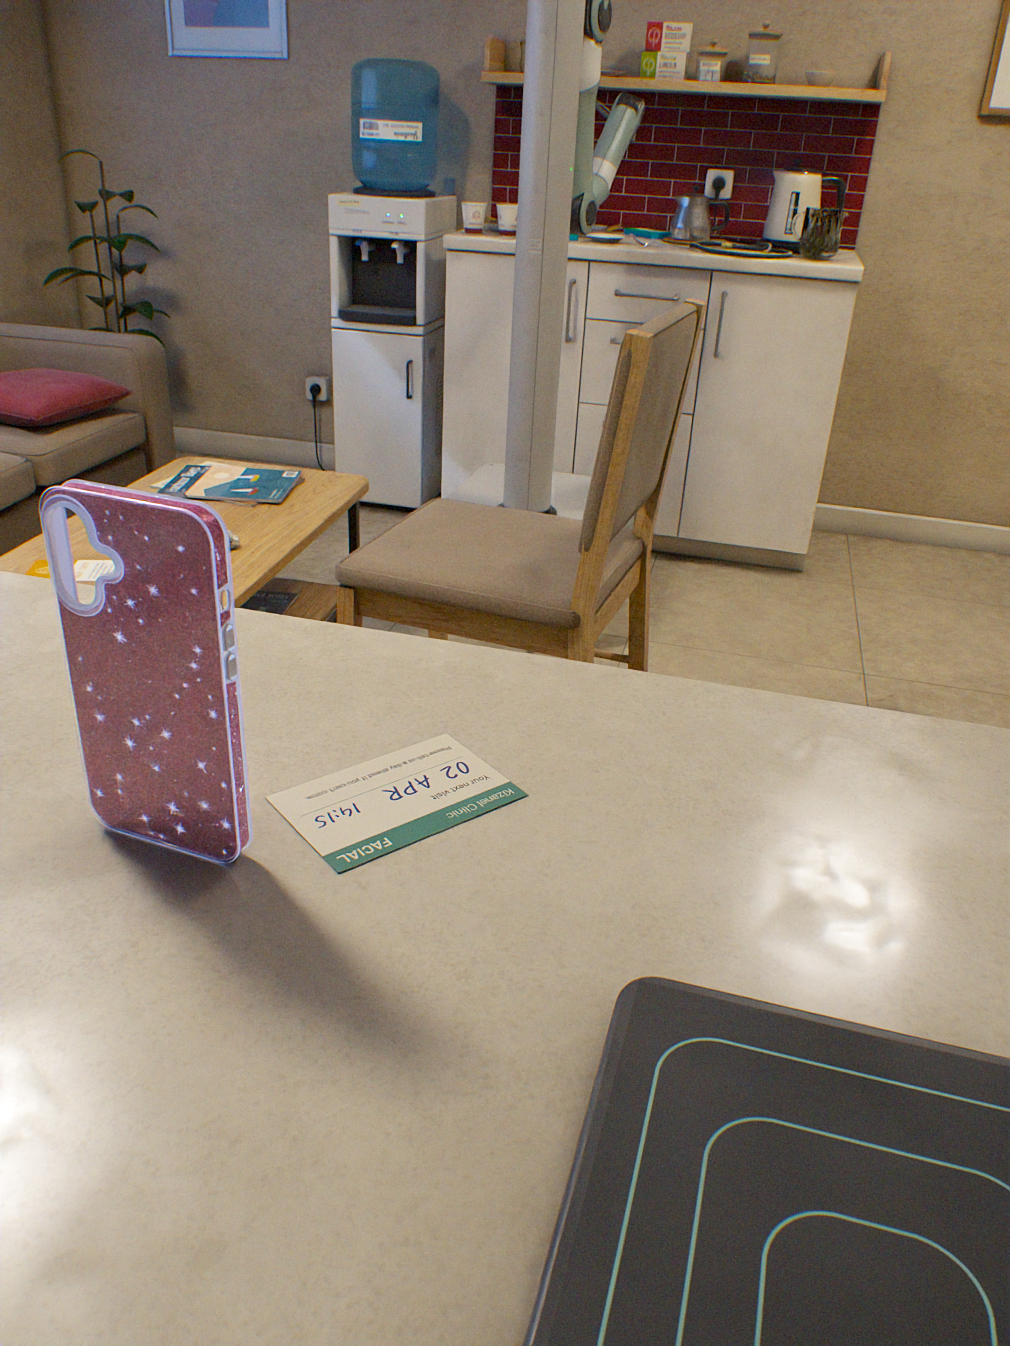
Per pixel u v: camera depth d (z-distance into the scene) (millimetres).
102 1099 320
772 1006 345
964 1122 306
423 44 3206
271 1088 327
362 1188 298
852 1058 327
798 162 2884
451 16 3152
